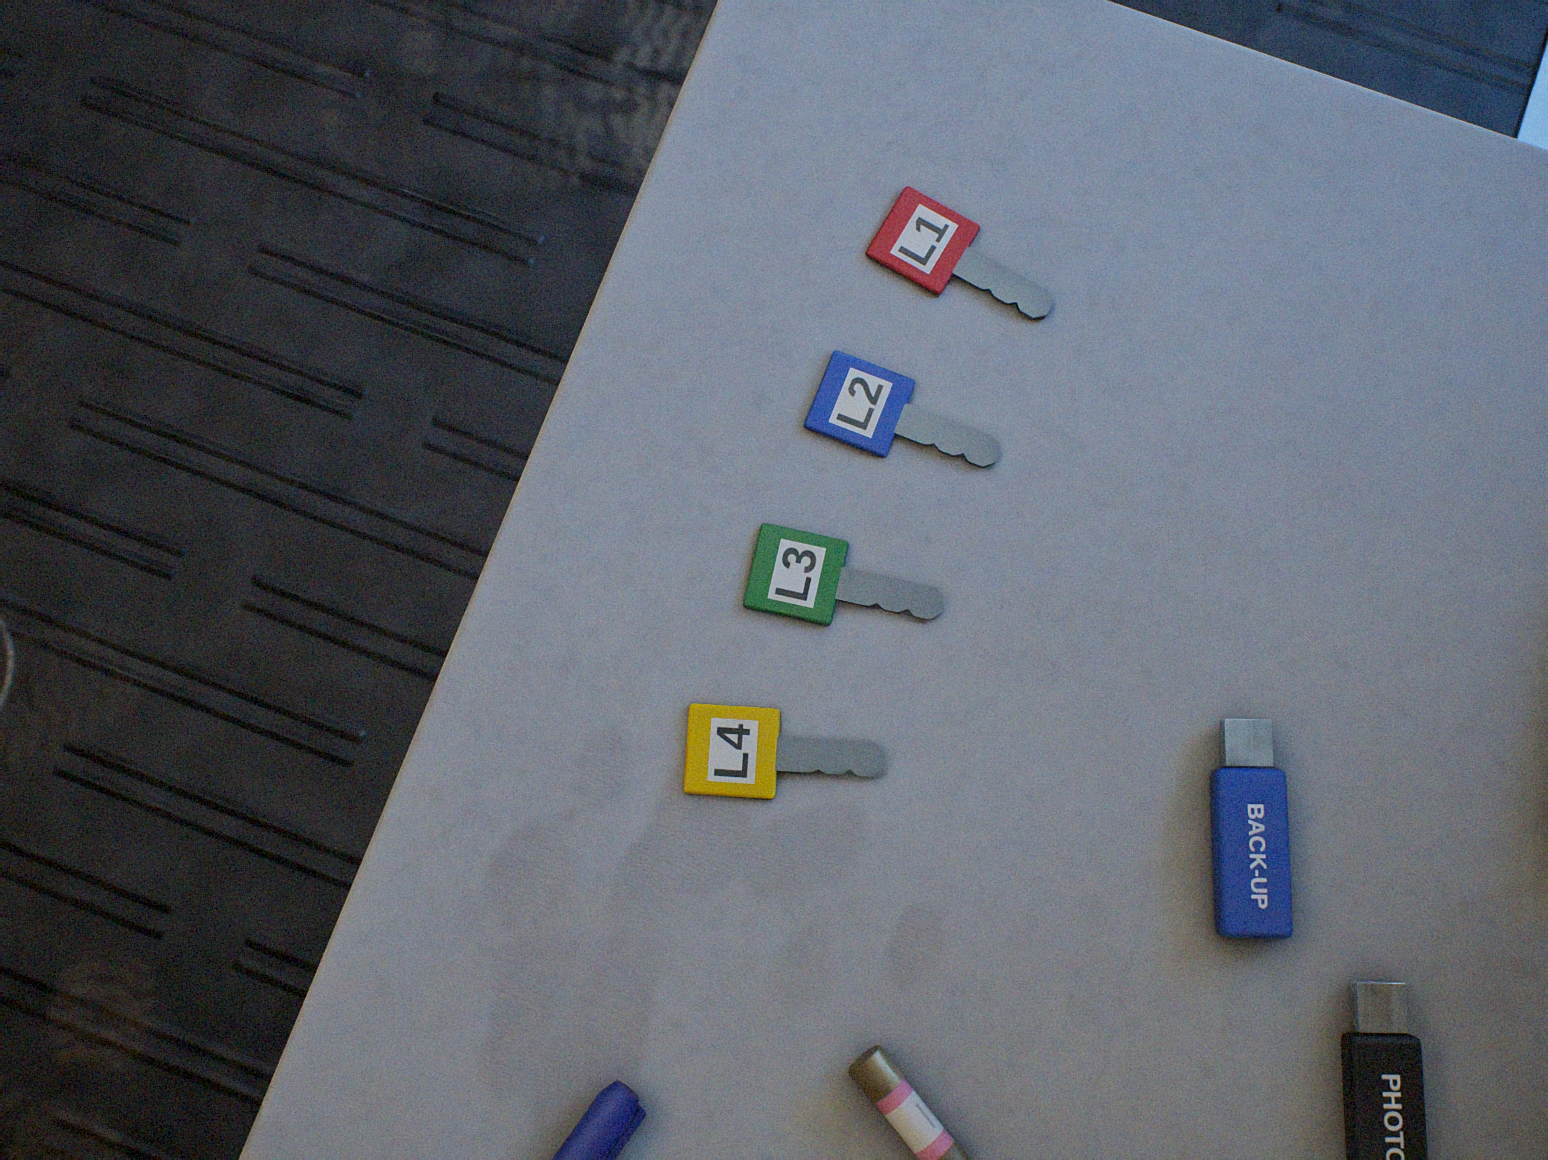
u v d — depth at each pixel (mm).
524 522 379
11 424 1296
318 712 1253
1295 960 360
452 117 1339
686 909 363
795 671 373
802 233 391
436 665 1259
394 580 1271
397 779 370
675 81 1342
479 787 369
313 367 1302
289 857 1234
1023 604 375
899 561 377
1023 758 369
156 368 1303
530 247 1318
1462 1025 357
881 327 387
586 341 387
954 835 366
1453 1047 356
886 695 371
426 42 1351
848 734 370
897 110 397
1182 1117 354
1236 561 376
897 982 360
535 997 360
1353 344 385
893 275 389
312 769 1245
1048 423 382
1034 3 401
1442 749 368
